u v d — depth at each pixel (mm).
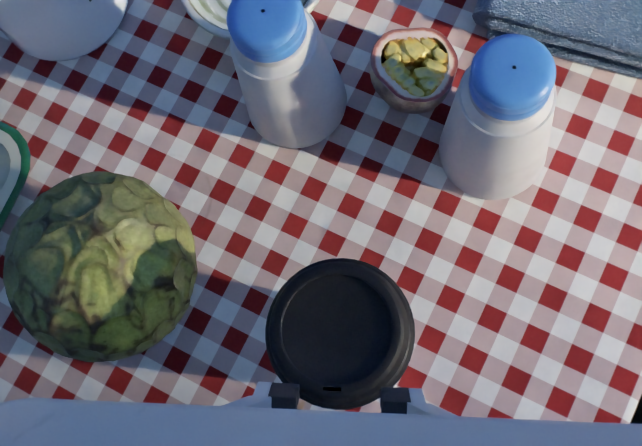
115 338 381
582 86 459
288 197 462
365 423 212
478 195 443
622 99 453
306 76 402
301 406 428
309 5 469
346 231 452
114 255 366
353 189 459
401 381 425
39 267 365
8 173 486
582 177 444
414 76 443
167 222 391
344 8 492
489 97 350
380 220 452
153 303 382
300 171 466
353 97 475
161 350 447
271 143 473
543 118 371
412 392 264
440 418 218
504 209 444
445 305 434
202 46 497
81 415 212
